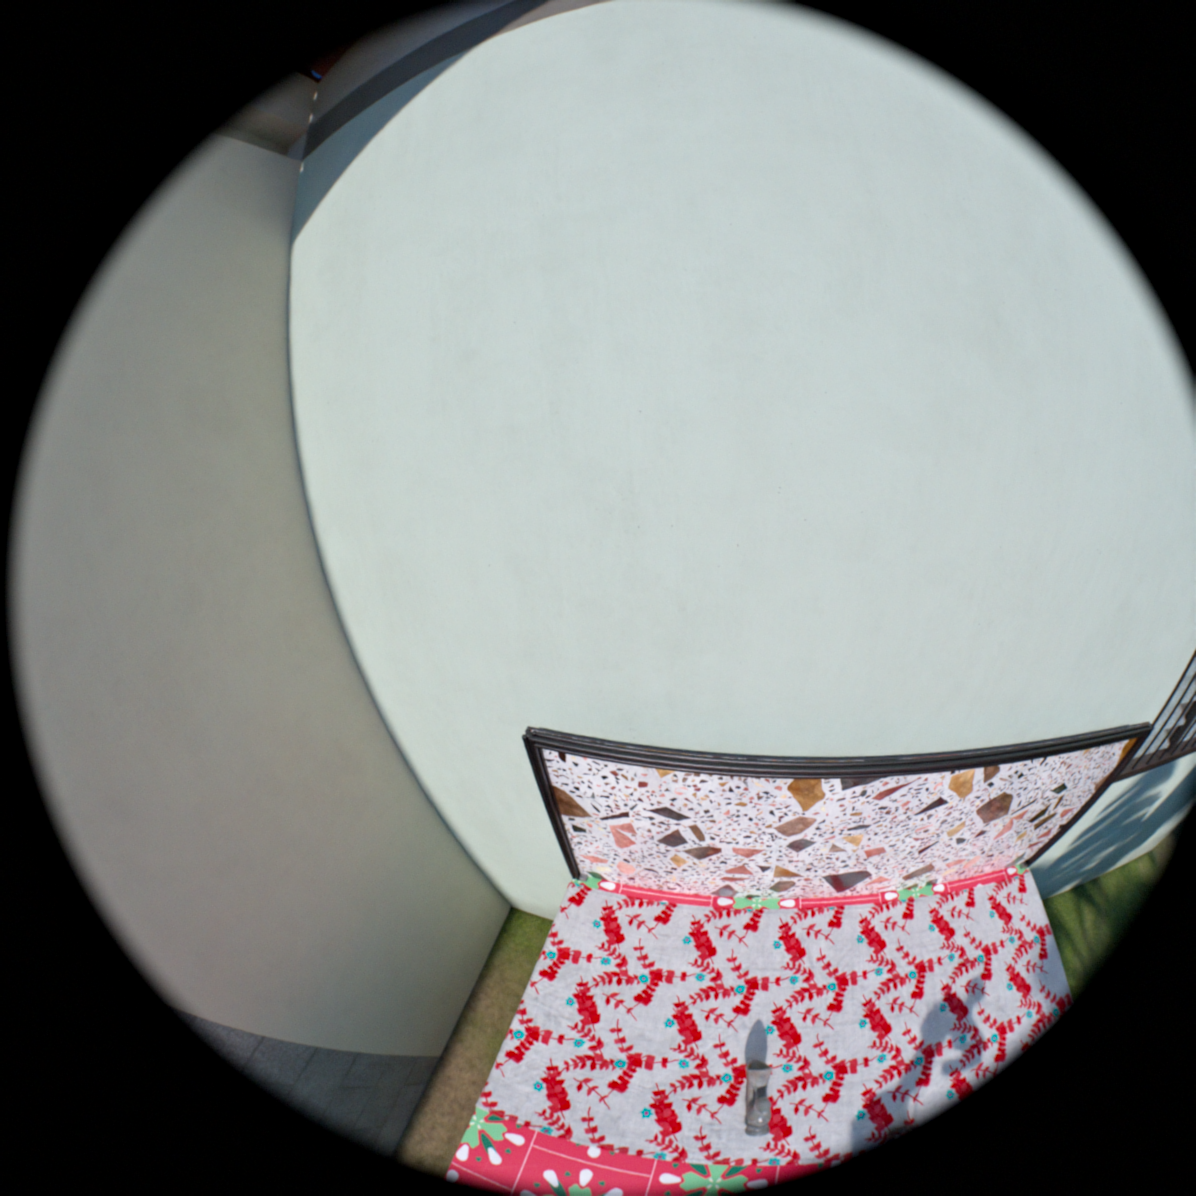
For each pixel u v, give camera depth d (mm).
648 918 687
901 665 411
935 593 361
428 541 505
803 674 453
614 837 666
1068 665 319
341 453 480
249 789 390
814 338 290
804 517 374
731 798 532
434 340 375
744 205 237
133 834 152
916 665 405
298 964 336
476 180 261
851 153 164
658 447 382
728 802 538
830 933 559
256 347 351
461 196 274
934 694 414
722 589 433
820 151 175
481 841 956
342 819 596
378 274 338
